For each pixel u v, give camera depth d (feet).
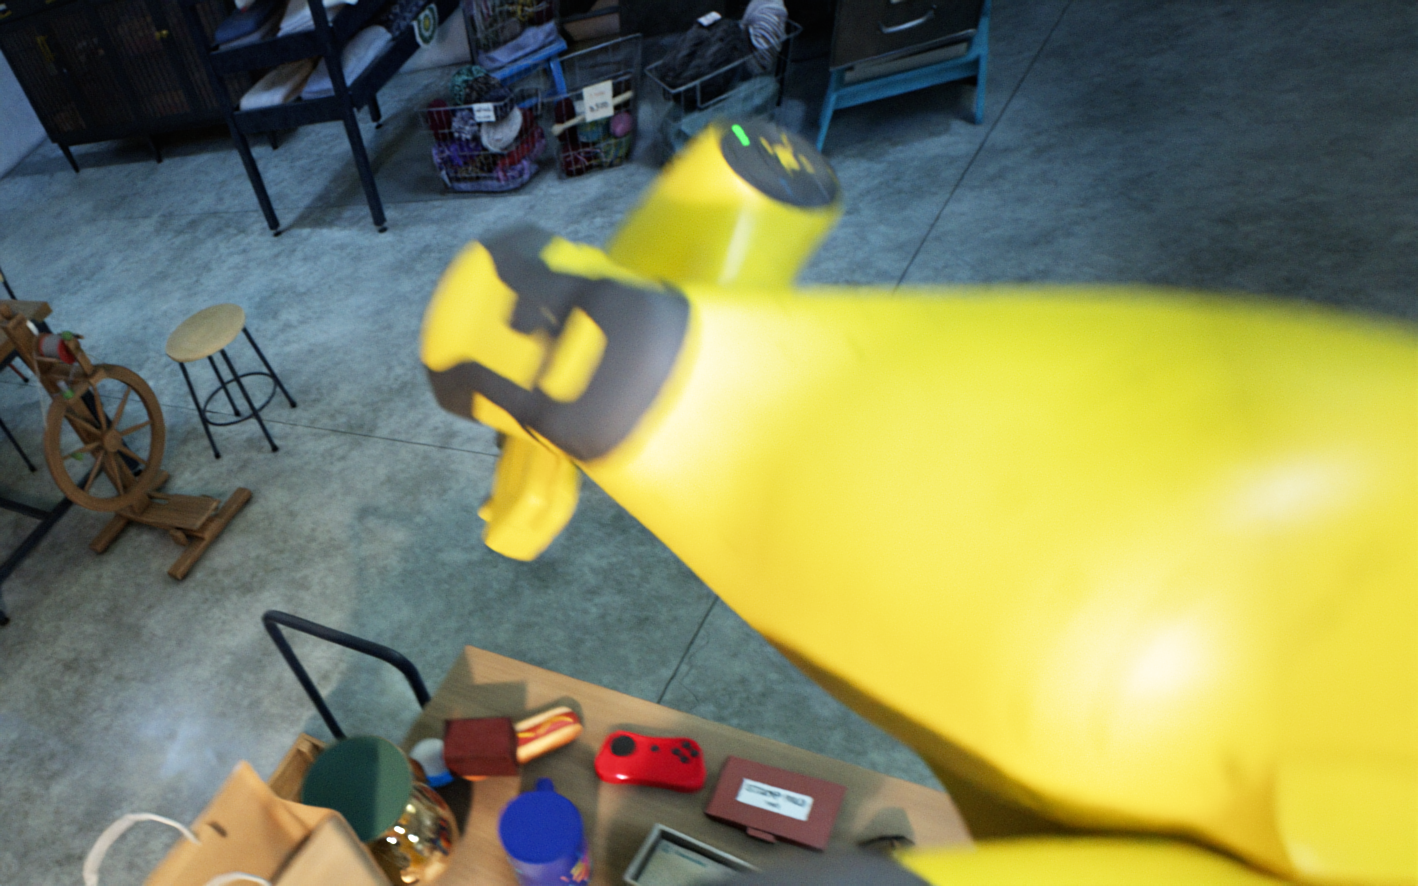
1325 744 0.453
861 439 0.654
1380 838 0.450
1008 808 0.635
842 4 8.162
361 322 11.121
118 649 9.163
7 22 17.072
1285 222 6.790
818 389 0.737
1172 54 8.283
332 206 13.447
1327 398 0.452
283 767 5.709
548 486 1.918
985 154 8.475
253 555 9.210
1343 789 0.454
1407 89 7.081
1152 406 0.498
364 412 9.948
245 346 11.916
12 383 14.193
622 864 2.887
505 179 11.452
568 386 1.000
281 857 2.823
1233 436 0.461
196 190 16.075
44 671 9.430
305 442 10.048
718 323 0.858
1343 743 0.451
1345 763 0.453
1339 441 0.438
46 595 10.258
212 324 9.486
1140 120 7.958
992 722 0.542
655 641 6.721
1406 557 0.423
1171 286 6.831
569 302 1.016
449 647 7.471
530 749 3.172
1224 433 0.464
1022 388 0.565
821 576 0.667
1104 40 8.755
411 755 3.350
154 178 17.346
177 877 2.432
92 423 9.240
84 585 10.078
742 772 2.859
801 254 1.374
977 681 0.541
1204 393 0.487
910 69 8.626
